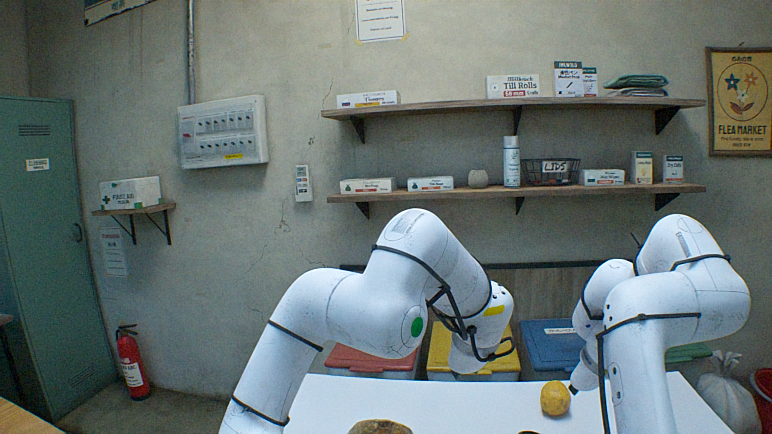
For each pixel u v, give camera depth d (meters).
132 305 2.105
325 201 1.775
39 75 2.005
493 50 1.540
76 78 1.945
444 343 1.498
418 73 1.611
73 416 1.775
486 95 1.447
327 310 0.411
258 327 1.951
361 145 1.704
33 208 1.707
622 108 1.438
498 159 1.610
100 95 1.925
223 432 0.384
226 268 1.929
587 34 1.454
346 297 0.402
